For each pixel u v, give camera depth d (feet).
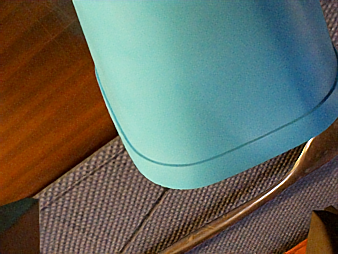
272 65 0.684
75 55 0.884
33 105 0.922
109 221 1.144
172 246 1.220
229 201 1.215
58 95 0.924
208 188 1.167
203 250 1.303
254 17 0.643
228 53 0.661
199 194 1.171
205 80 0.676
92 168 1.032
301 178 1.236
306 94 0.722
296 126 0.739
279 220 1.314
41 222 1.089
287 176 1.159
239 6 0.631
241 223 1.279
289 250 1.398
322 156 1.166
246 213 1.188
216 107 0.700
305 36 0.684
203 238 1.208
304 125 0.742
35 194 1.051
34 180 1.028
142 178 1.090
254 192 1.220
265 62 0.679
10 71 0.870
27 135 0.958
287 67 0.691
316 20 0.692
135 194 1.114
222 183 1.169
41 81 0.897
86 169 1.029
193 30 0.637
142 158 0.768
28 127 0.948
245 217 1.268
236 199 1.217
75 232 1.136
